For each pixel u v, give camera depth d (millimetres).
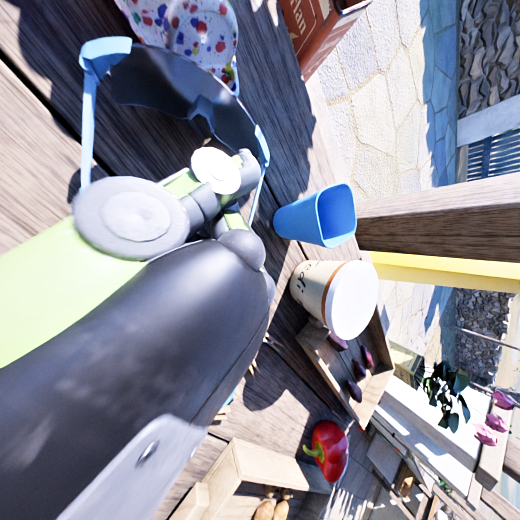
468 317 5288
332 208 193
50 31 116
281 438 308
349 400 422
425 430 869
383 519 3172
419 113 2116
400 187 2102
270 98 209
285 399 300
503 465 664
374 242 417
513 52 2301
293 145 237
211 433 227
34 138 118
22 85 113
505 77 2451
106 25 129
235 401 241
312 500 358
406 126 1976
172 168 163
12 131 113
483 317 4947
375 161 1715
